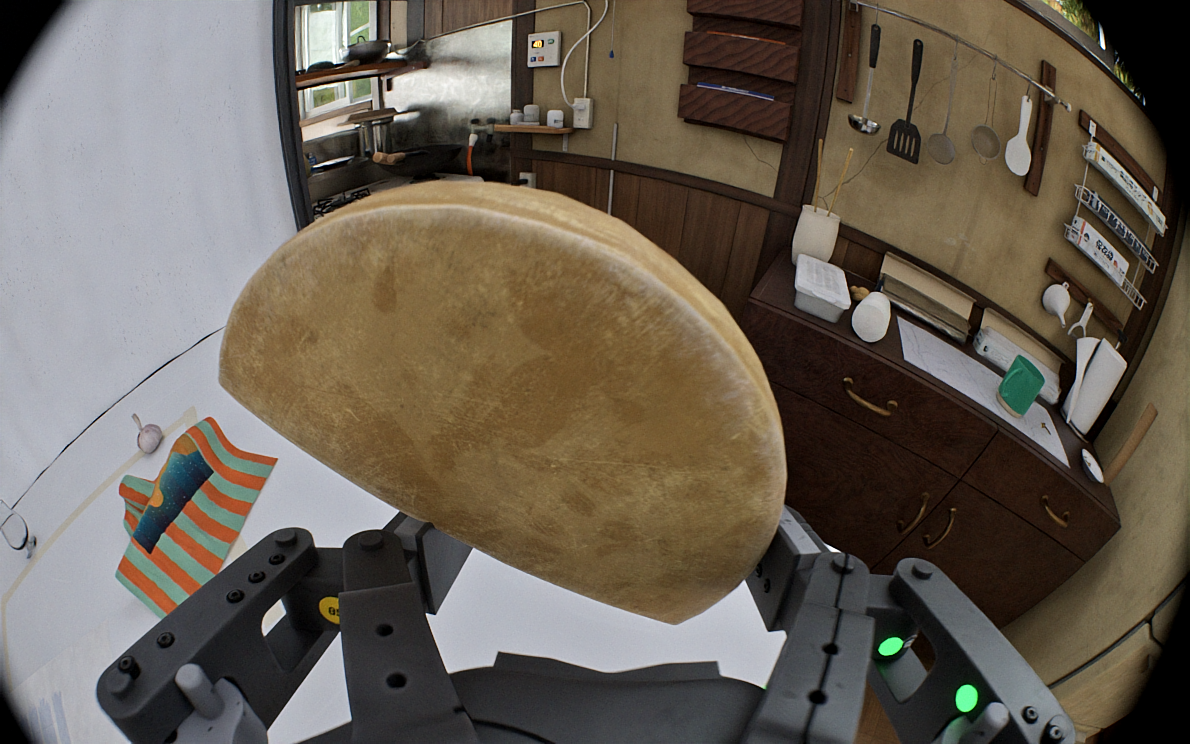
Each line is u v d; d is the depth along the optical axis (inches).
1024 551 17.28
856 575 2.28
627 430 2.43
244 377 2.46
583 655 12.03
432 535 3.18
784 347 26.55
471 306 2.01
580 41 36.42
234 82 17.48
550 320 2.03
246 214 25.16
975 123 17.14
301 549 2.45
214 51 14.07
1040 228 16.83
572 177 49.08
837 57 22.82
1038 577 16.22
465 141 55.36
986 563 20.65
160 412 18.96
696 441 2.42
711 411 2.29
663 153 40.32
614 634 12.65
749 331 27.73
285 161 25.31
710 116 32.73
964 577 22.79
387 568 2.44
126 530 11.85
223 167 21.10
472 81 47.78
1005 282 22.51
